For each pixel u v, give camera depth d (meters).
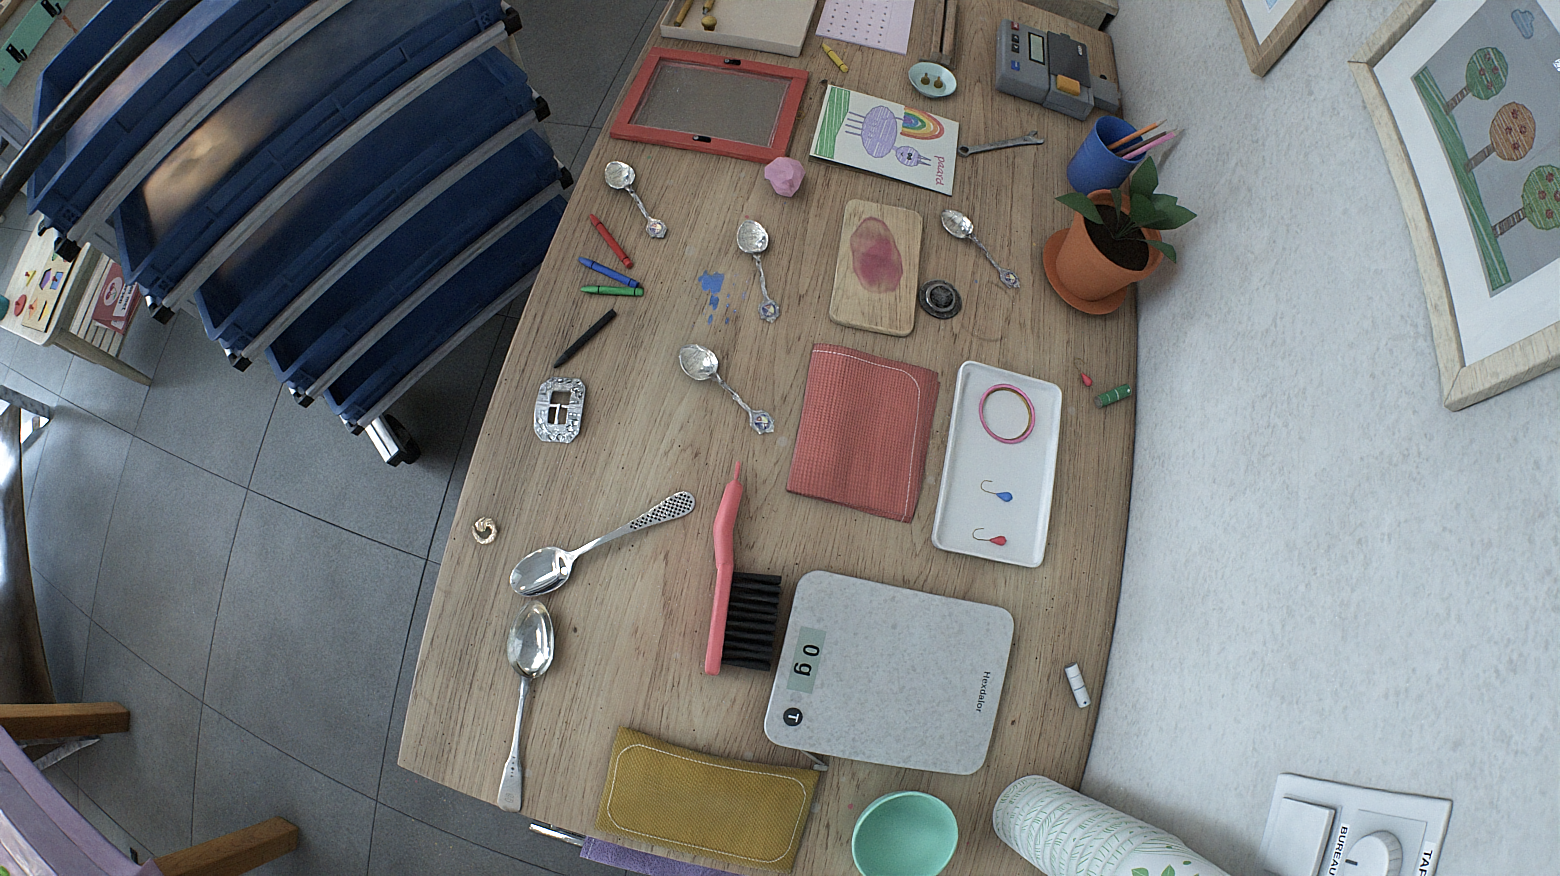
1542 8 0.115
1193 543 0.517
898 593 0.603
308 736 1.208
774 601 0.588
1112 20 0.863
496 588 0.606
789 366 0.677
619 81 1.707
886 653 0.587
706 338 0.682
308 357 0.889
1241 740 0.371
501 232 1.037
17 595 1.051
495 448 0.643
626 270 0.700
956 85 0.779
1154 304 0.677
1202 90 0.585
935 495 0.647
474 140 0.850
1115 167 0.682
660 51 0.778
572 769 0.563
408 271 0.955
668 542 0.626
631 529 0.615
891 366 0.674
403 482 1.383
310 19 0.489
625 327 0.682
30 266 1.021
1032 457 0.658
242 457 1.376
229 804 1.130
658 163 0.740
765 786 0.545
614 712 0.580
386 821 1.170
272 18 0.461
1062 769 0.575
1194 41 0.598
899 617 0.597
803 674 0.580
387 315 0.973
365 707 1.241
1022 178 0.758
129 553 1.280
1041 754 0.579
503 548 0.617
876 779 0.571
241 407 1.411
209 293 0.748
